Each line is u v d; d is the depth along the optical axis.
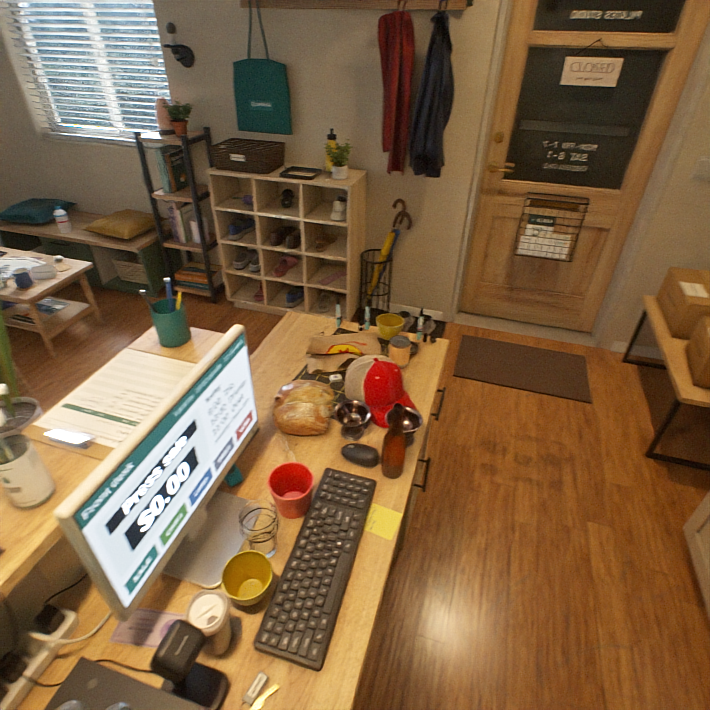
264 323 3.199
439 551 1.855
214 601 0.833
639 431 2.401
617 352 2.962
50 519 0.774
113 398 1.010
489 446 2.307
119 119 3.333
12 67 3.175
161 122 2.850
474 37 2.295
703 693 1.474
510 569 1.798
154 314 1.116
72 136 3.390
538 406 2.547
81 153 3.390
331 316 3.094
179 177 3.070
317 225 2.995
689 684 1.494
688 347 2.199
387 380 1.346
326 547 1.017
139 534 0.782
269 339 1.700
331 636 0.893
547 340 3.064
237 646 0.877
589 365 2.850
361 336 1.712
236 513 1.095
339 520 1.071
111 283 3.480
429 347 1.668
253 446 1.281
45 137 3.473
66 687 0.728
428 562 1.818
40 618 0.852
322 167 2.849
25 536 0.749
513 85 2.479
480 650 1.568
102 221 3.236
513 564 1.814
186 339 1.181
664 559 1.837
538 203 2.810
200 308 3.352
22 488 0.753
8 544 0.737
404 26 2.279
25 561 0.721
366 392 1.364
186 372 1.085
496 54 2.306
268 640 0.867
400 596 1.711
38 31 3.023
